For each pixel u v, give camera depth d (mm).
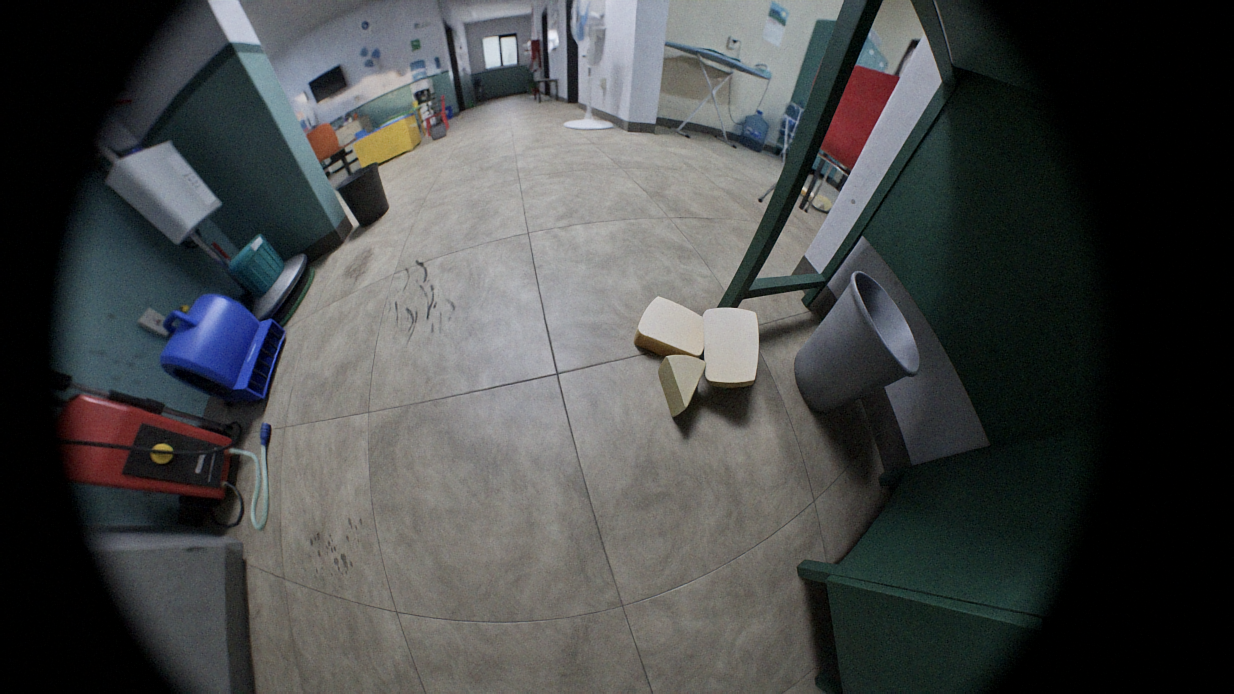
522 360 519
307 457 361
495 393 484
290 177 414
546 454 430
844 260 428
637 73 1005
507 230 737
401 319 574
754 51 864
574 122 1510
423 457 412
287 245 629
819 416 443
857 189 310
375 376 492
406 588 263
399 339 543
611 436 448
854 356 296
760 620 225
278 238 566
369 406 454
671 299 600
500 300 595
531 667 204
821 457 393
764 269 683
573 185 894
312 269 725
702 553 330
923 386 237
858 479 343
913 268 217
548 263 655
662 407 473
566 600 293
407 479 386
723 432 445
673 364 427
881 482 312
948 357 159
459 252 693
